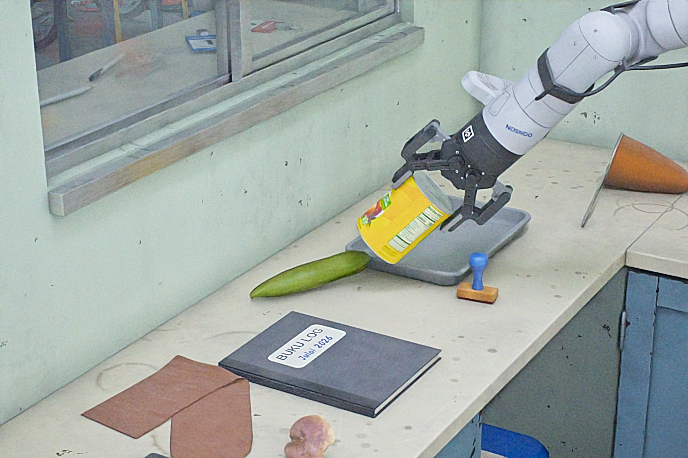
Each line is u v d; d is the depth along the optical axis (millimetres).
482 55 2381
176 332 1687
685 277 1883
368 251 1905
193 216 1724
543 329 1689
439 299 1770
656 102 2245
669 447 1997
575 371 2498
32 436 1461
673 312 1921
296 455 1390
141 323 1672
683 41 1500
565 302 1759
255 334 1680
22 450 1435
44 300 1508
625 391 1997
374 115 2089
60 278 1524
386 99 2113
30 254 1474
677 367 1947
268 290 1758
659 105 2244
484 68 2387
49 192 1478
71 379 1575
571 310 1762
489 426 2056
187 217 1713
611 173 2106
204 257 1763
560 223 2007
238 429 1466
